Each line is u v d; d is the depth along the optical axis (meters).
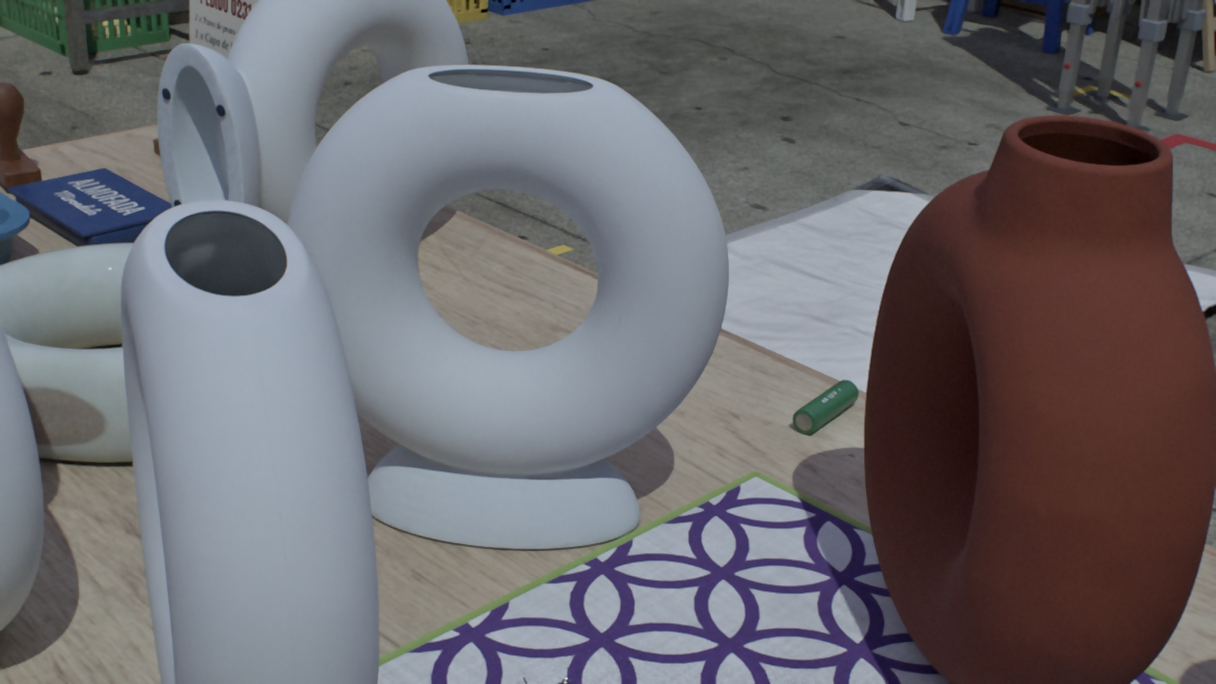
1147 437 0.519
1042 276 0.537
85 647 0.639
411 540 0.724
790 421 0.851
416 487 0.727
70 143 1.213
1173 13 3.880
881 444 0.672
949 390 0.648
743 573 0.708
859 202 3.307
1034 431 0.524
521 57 4.270
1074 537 0.525
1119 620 0.538
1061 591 0.533
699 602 0.686
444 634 0.655
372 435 0.813
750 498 0.769
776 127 3.797
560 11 4.782
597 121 0.644
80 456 0.763
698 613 0.678
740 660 0.649
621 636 0.660
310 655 0.421
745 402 0.869
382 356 0.692
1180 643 0.680
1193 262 3.125
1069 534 0.525
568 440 0.701
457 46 1.016
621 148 0.646
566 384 0.696
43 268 0.849
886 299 0.655
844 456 0.818
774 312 2.762
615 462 0.800
